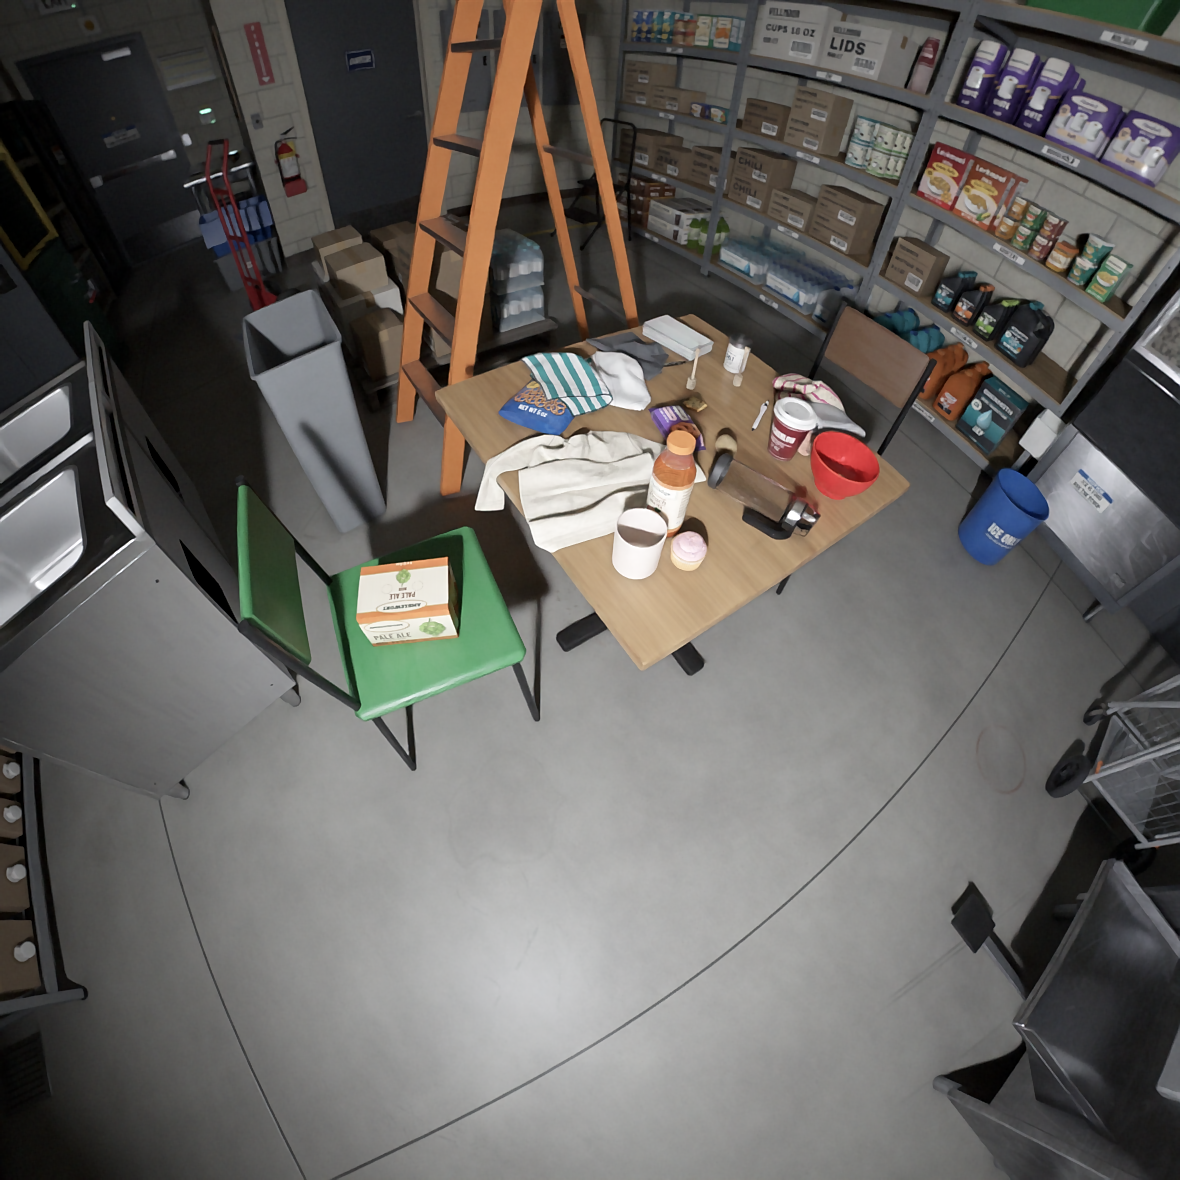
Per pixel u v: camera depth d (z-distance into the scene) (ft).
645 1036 3.260
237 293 9.913
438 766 4.470
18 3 5.307
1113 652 5.487
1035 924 3.592
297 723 4.550
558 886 3.965
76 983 2.752
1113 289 4.165
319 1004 3.156
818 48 5.167
